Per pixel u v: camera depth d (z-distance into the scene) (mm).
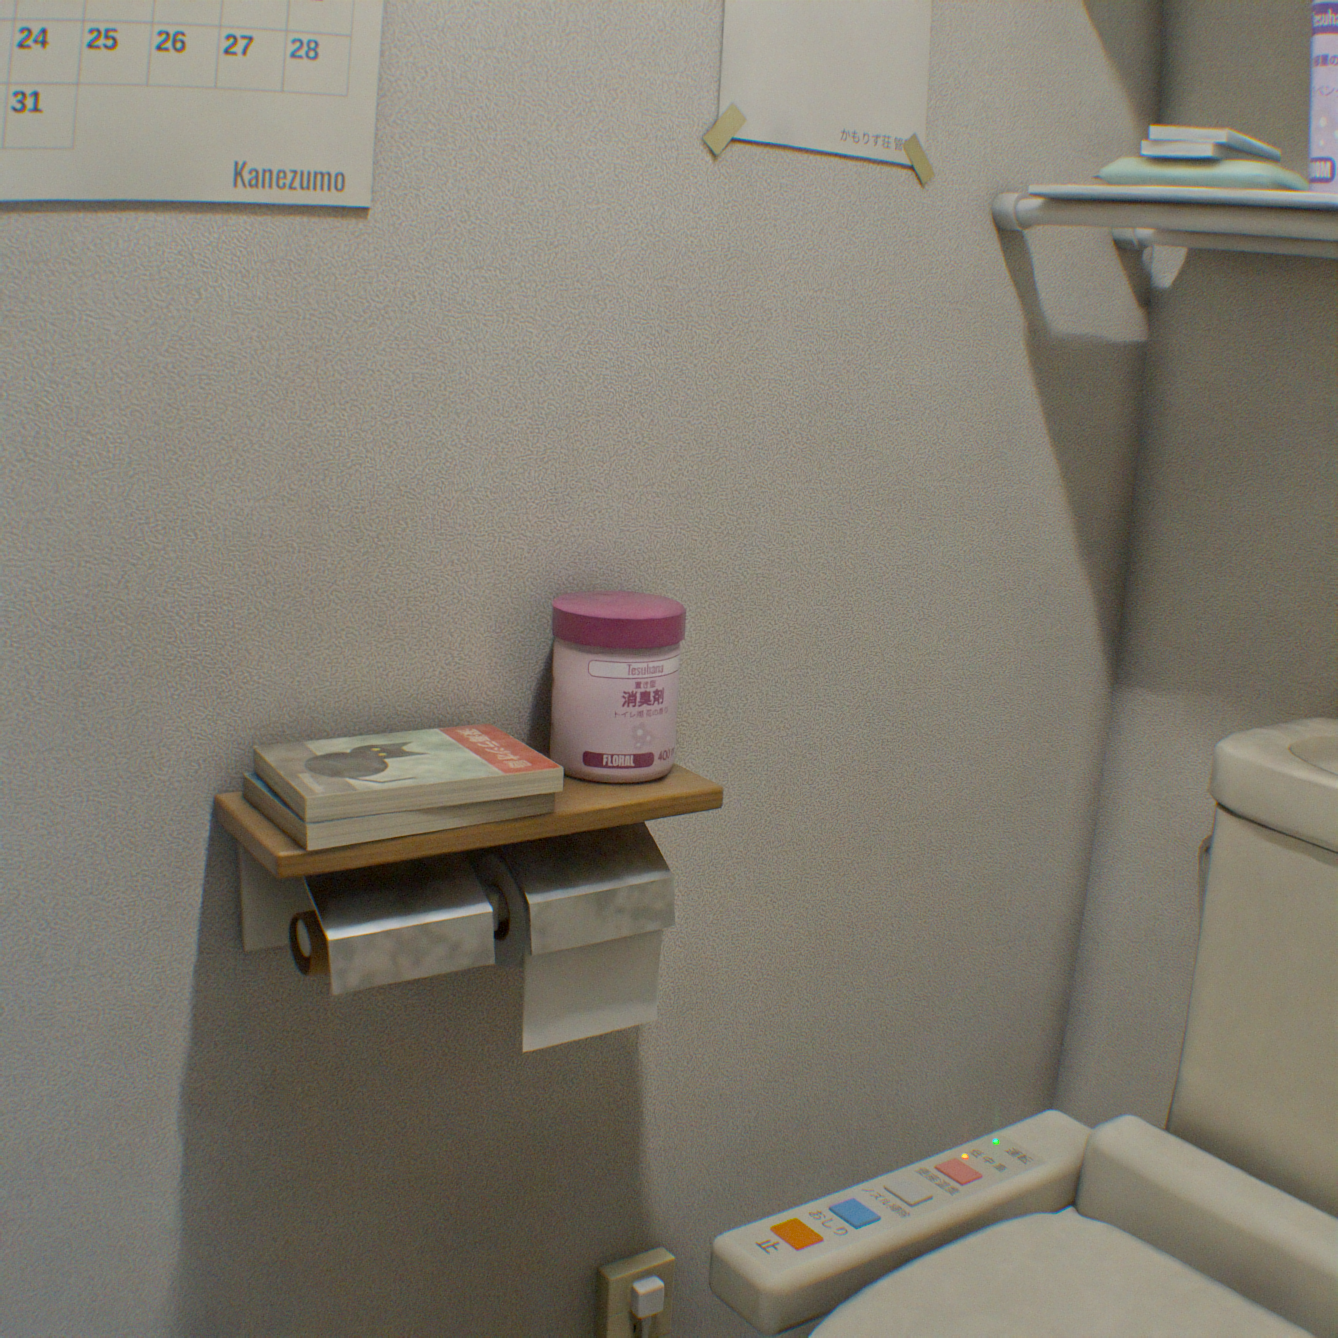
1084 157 1334
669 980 1261
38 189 840
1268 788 1125
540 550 1104
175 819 987
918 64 1200
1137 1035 1514
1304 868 1108
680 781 1089
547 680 1131
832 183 1179
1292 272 1285
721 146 1111
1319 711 1310
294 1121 1086
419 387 1021
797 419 1210
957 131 1241
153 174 879
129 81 855
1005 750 1437
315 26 914
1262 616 1355
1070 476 1408
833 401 1227
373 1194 1139
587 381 1095
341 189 953
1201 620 1414
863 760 1332
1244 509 1361
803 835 1311
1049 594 1425
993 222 1286
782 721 1269
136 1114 1010
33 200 843
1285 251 1228
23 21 805
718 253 1133
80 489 903
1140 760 1491
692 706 1212
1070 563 1434
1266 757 1134
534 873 1039
